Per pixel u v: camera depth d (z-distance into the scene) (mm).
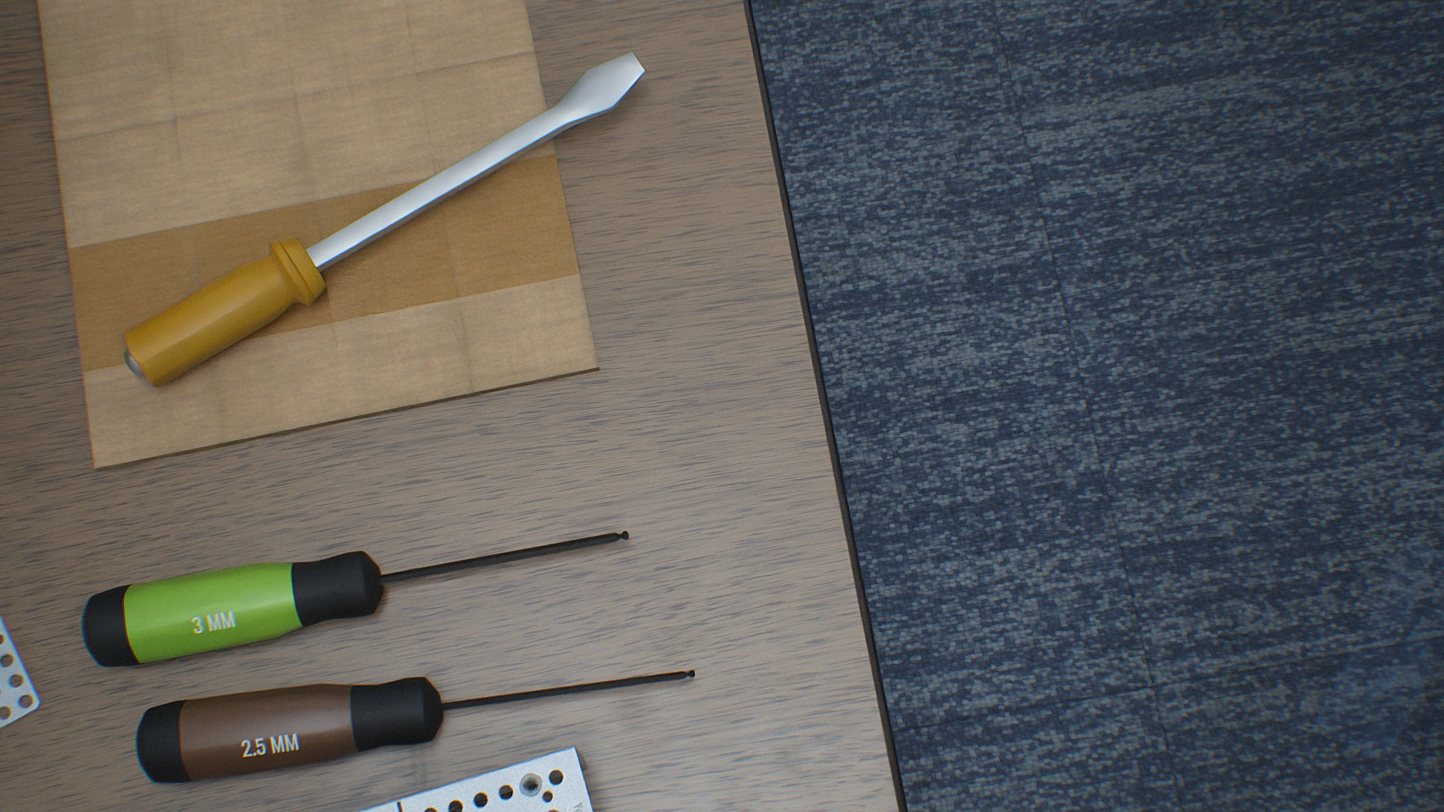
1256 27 1540
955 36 1538
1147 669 1393
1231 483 1433
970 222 1492
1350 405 1450
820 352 1462
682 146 707
